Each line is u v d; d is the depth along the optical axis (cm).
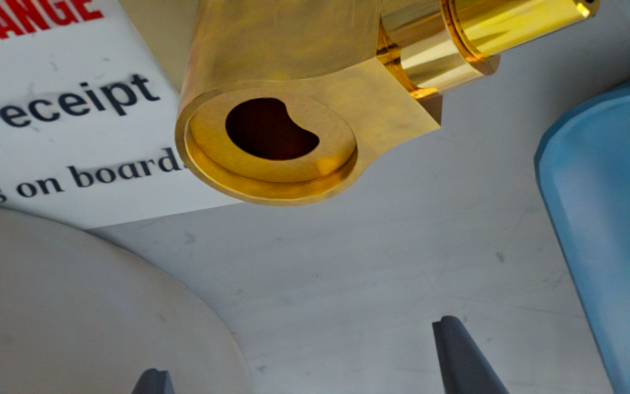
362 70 30.1
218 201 40.1
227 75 30.9
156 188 39.9
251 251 41.7
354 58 30.1
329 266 41.9
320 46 30.8
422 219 40.0
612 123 35.7
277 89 30.7
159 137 38.5
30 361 36.9
